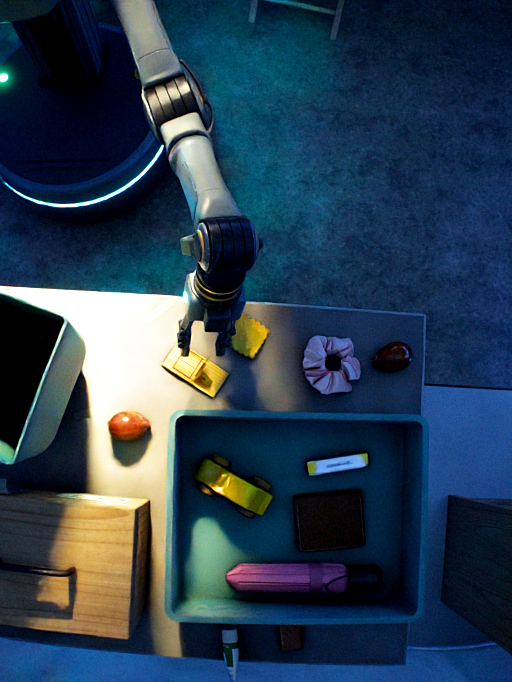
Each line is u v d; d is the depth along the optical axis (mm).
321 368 1069
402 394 1090
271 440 1067
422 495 951
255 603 1006
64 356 844
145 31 919
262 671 1488
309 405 1081
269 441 1067
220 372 1075
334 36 1916
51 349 1067
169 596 919
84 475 1053
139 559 956
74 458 1056
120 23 923
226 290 853
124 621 876
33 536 886
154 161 1678
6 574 877
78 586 880
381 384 1090
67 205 1653
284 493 1057
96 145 1582
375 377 1091
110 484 1053
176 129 917
